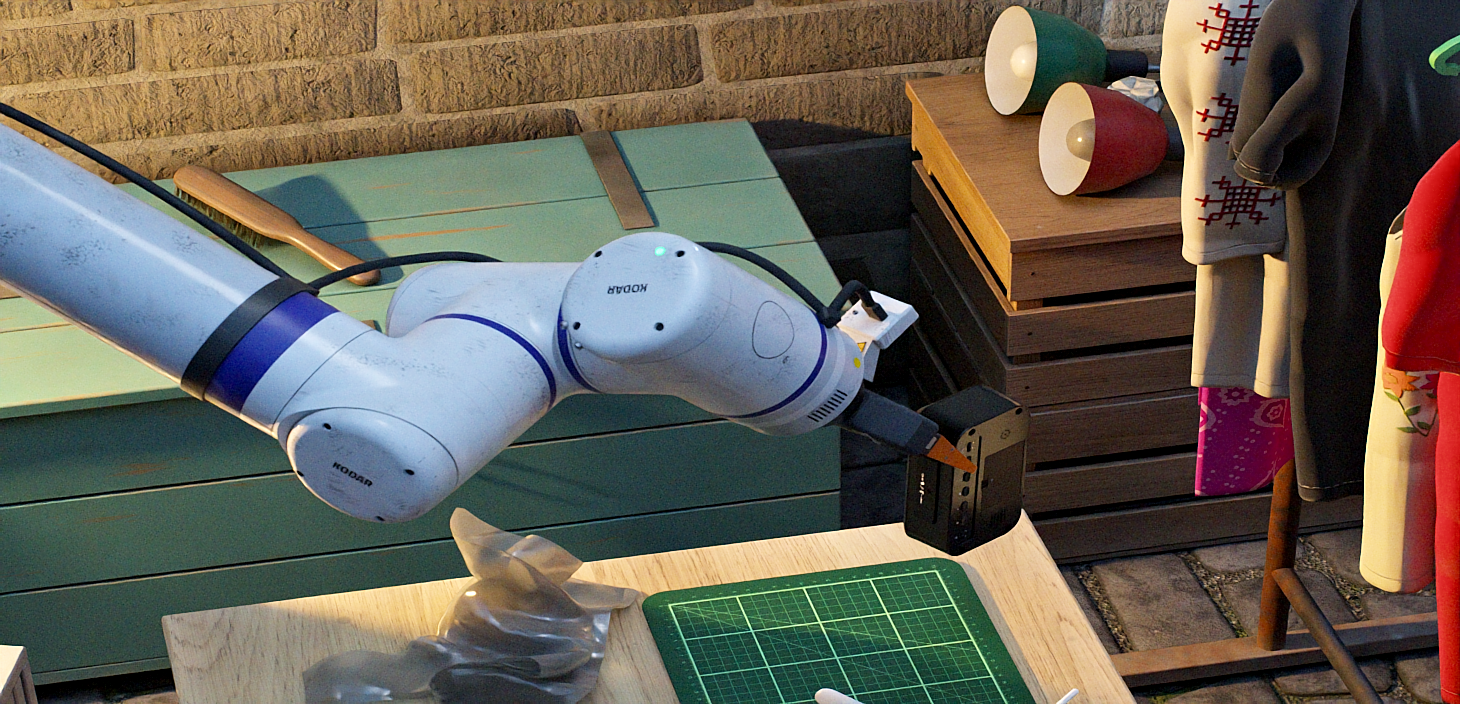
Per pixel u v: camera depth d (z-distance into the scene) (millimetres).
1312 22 2700
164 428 3599
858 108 4052
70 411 3548
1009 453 2535
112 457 3610
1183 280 3774
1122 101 3696
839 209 4143
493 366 2245
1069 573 4013
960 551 2560
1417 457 2769
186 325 2214
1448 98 2775
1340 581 4000
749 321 2234
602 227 3803
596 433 3728
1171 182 3774
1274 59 2734
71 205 2231
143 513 3667
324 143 3937
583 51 3924
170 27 3795
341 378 2205
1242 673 3858
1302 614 3693
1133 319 3796
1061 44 3825
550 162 3923
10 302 3687
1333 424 3003
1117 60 3889
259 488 3677
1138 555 4042
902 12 3977
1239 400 3260
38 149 2262
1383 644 3854
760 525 3855
